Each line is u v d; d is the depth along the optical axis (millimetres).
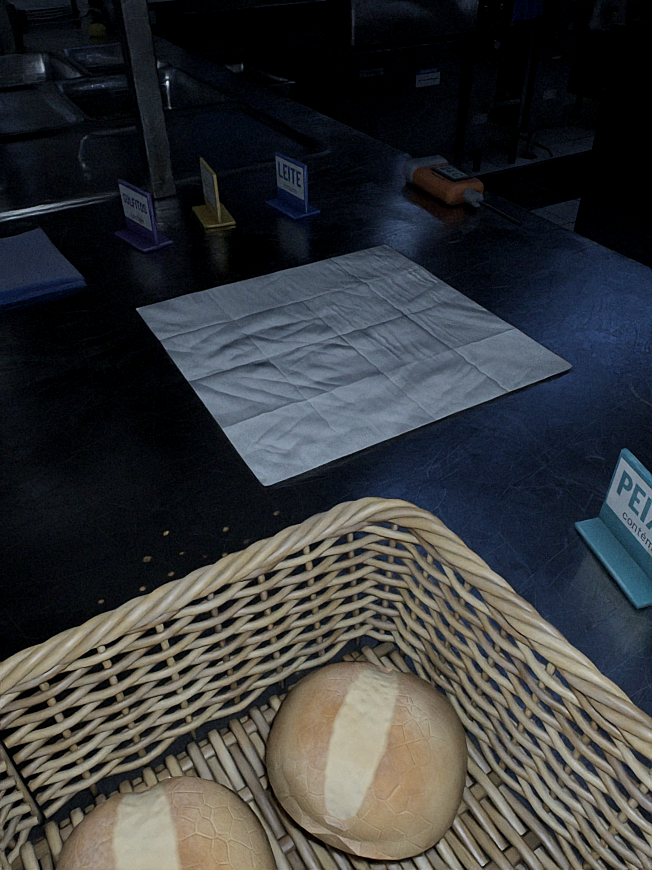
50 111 1160
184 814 234
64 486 448
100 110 1367
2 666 244
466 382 529
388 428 486
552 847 272
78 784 284
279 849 272
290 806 262
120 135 1048
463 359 552
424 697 277
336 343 574
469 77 3127
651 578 375
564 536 409
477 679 291
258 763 301
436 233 752
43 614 370
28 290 647
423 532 298
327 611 323
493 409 506
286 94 2855
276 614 305
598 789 251
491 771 298
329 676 282
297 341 577
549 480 446
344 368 544
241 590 291
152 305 629
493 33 3049
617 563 387
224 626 363
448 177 812
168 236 754
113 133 960
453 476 450
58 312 626
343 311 616
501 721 289
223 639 294
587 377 536
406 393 518
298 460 461
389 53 2900
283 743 269
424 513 300
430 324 597
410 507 303
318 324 598
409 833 248
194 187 871
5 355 571
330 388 522
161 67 1400
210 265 697
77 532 416
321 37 2649
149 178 825
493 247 722
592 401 512
